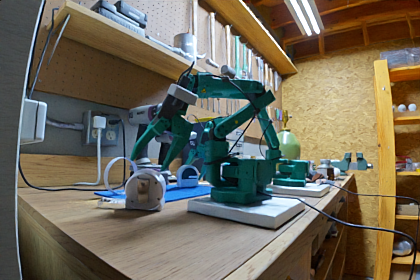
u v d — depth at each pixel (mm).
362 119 1770
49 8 556
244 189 355
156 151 904
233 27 1426
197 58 1044
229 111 1342
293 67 2018
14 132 213
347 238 1756
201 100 1066
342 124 1867
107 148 733
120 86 752
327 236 1235
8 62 206
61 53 591
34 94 555
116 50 693
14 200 209
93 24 544
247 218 290
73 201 395
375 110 1711
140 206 351
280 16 2056
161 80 906
